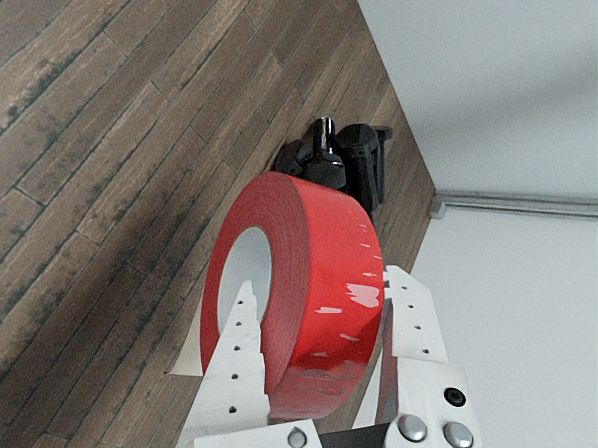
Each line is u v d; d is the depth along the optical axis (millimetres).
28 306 216
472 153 514
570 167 466
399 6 396
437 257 564
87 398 245
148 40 251
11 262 209
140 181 256
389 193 501
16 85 203
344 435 99
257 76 320
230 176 310
